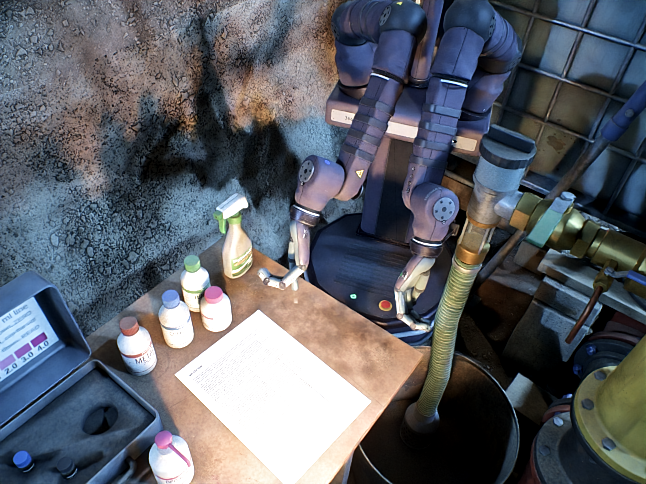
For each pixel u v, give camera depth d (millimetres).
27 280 940
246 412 1054
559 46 1860
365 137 1081
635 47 1699
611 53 1772
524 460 1798
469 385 1738
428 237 1032
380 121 1079
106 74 1563
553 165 2114
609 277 928
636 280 893
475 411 1760
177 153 1835
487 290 2335
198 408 1056
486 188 1037
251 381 1104
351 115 1475
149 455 895
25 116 1419
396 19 1068
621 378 1090
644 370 1018
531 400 1793
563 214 1000
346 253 2092
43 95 1439
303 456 998
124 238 1748
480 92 1376
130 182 1725
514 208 1046
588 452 1153
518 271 2429
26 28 1356
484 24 1006
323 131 2410
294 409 1065
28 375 1024
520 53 1327
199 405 1060
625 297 1655
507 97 2056
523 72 1987
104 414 1027
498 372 2041
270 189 2193
